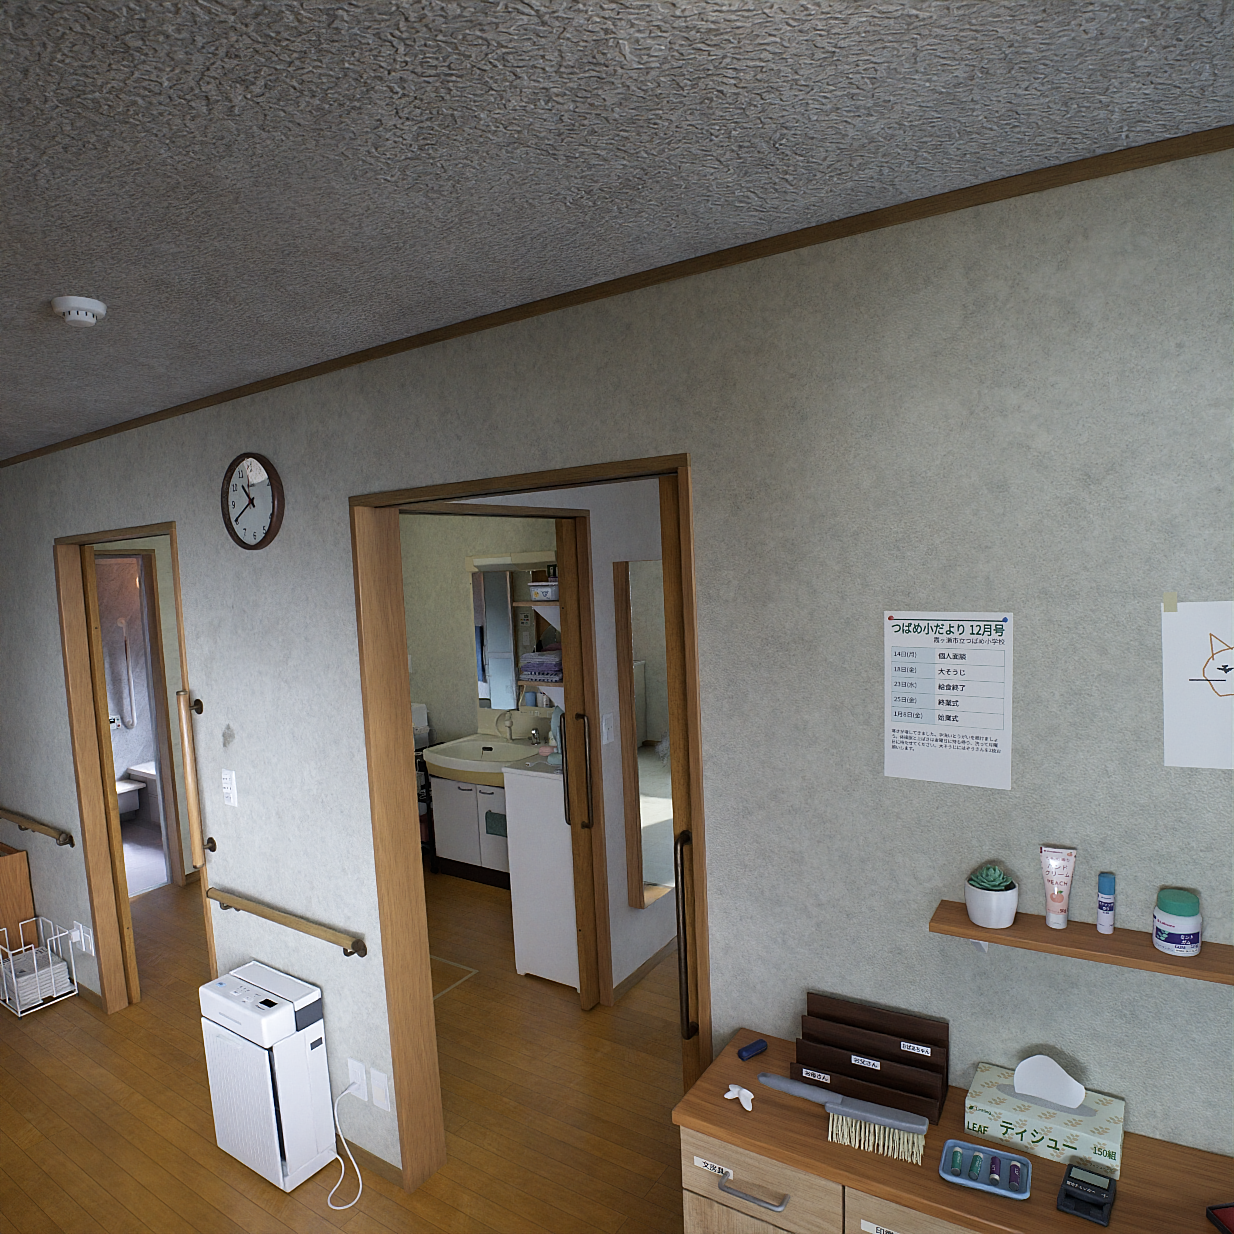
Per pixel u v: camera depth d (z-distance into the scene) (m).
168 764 4.674
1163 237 1.134
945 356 1.316
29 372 2.056
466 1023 3.174
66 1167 2.386
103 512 2.928
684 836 1.704
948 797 1.375
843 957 1.503
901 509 1.377
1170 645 1.176
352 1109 2.402
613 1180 2.304
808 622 1.486
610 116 1.024
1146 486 1.177
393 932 2.235
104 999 3.294
